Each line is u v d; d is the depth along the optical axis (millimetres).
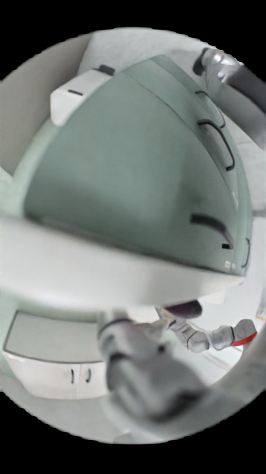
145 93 87
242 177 419
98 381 377
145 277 84
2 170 248
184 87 133
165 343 85
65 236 64
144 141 94
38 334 365
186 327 278
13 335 246
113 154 82
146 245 106
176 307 157
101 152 77
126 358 60
